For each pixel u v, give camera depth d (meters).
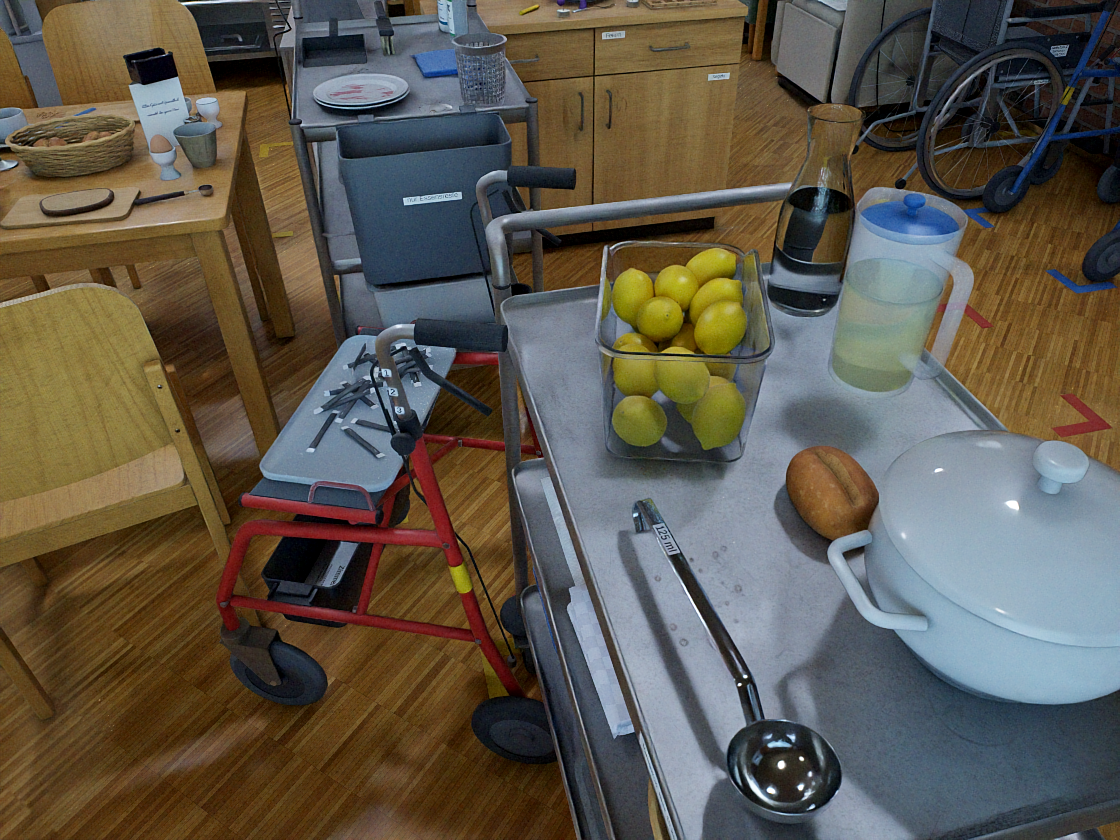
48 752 1.584
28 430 1.272
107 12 2.493
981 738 0.658
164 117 1.924
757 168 3.678
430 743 1.590
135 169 1.862
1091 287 2.860
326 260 1.827
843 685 0.696
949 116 3.759
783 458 0.915
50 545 1.435
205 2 4.233
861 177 3.591
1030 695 0.615
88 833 1.466
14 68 2.431
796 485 0.832
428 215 1.629
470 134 1.703
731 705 0.683
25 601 1.864
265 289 2.554
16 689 1.691
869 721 0.670
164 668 1.725
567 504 0.836
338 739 1.598
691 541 0.822
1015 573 0.593
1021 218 3.272
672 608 0.759
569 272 2.982
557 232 3.019
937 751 0.650
